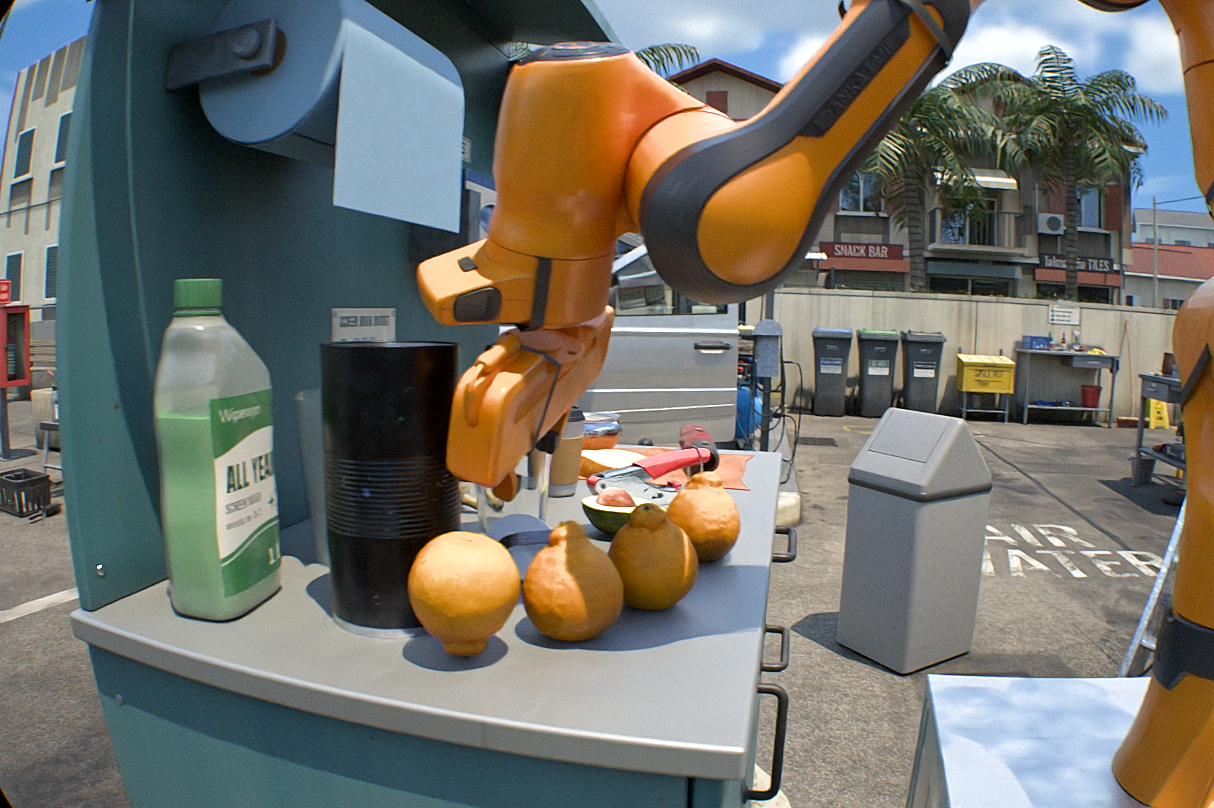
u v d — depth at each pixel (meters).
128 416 0.545
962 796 0.508
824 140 0.425
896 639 2.496
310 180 0.782
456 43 1.103
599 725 0.421
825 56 0.417
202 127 0.601
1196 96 0.435
